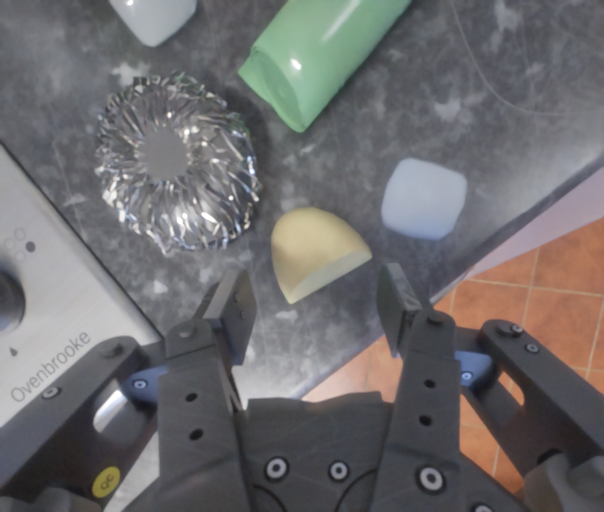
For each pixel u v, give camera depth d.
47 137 0.137
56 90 0.135
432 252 0.138
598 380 1.037
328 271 0.124
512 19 0.125
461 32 0.126
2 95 0.136
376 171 0.134
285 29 0.098
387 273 0.097
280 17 0.099
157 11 0.129
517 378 0.062
